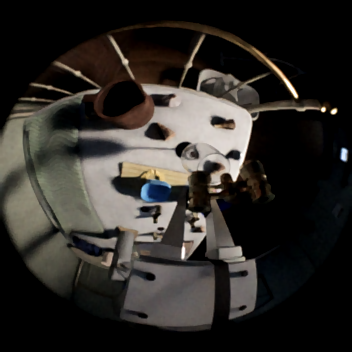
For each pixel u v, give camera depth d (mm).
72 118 228
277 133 967
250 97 614
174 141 349
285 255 914
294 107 132
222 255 60
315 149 476
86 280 459
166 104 262
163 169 383
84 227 472
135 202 443
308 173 1110
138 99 243
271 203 1337
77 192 362
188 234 593
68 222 444
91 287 386
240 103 760
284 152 1111
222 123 312
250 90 539
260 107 277
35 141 188
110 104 190
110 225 502
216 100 292
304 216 1238
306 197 1104
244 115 319
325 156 478
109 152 336
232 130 346
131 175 377
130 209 456
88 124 276
